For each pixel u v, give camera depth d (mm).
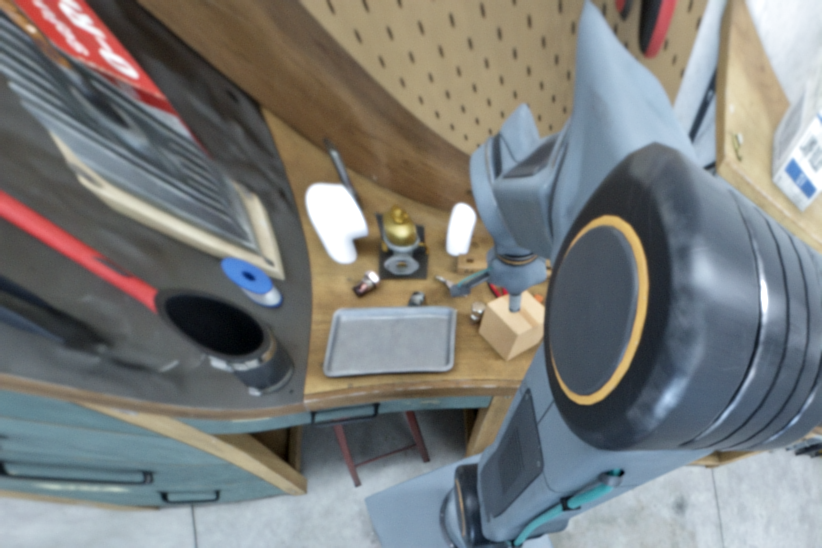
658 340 74
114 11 486
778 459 2470
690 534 2028
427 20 460
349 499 1318
